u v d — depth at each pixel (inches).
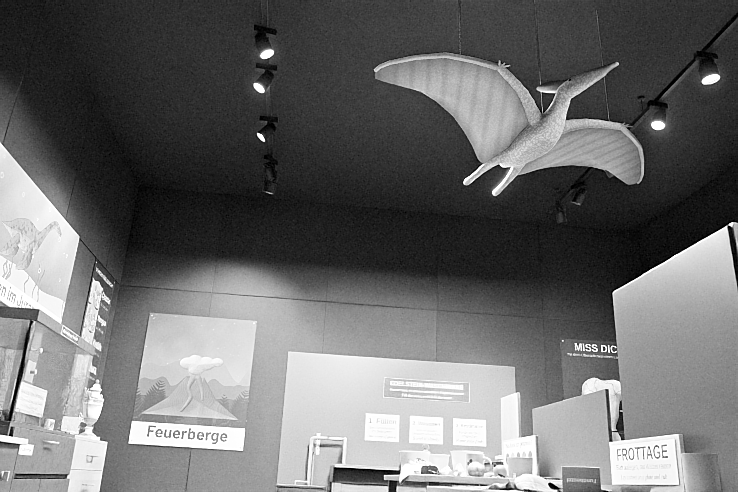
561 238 287.64
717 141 214.65
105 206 228.91
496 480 114.07
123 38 178.09
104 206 227.77
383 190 264.52
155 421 238.88
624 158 147.35
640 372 97.67
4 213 151.40
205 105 209.42
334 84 195.09
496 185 255.12
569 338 271.24
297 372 251.71
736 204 225.67
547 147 131.91
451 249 279.06
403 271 272.72
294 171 251.91
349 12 164.43
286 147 233.86
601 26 164.36
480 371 260.88
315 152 236.45
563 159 144.12
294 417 245.50
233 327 255.10
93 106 207.01
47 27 166.06
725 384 77.52
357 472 223.05
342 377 253.19
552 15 161.58
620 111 200.98
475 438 250.90
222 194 274.97
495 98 126.44
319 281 266.58
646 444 89.93
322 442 243.50
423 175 249.96
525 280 278.20
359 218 278.88
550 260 283.09
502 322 270.09
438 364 259.79
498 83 123.40
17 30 149.57
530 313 273.07
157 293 256.40
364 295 266.84
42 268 176.85
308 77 192.26
